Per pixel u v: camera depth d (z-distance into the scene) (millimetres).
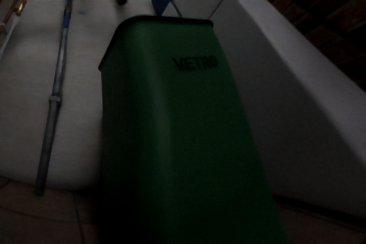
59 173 272
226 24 261
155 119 128
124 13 813
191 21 233
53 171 277
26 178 252
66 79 535
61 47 558
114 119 217
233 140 65
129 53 221
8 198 141
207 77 147
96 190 219
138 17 246
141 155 107
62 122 409
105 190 136
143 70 183
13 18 664
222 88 125
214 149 69
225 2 271
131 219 51
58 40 679
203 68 159
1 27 631
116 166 144
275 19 148
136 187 79
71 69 568
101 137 361
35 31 718
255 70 137
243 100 142
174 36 212
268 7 188
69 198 179
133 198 71
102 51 630
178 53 187
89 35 700
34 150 330
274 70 92
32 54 620
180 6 511
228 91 118
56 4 872
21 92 488
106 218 85
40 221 89
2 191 163
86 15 804
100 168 278
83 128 390
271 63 102
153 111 136
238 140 62
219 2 298
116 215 73
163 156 89
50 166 290
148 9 838
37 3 878
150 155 98
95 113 429
